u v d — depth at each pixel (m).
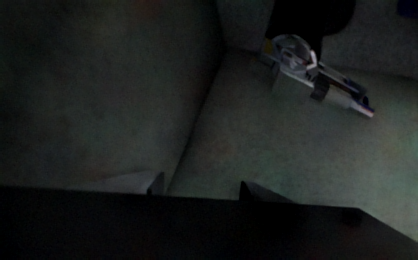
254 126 0.203
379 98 0.238
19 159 0.073
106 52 0.100
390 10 0.187
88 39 0.091
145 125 0.133
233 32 0.220
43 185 0.082
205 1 0.184
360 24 0.200
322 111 0.221
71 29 0.084
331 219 0.050
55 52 0.079
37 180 0.080
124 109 0.115
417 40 0.206
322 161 0.193
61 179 0.088
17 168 0.073
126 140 0.119
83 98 0.092
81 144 0.094
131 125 0.121
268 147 0.194
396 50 0.217
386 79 0.254
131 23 0.111
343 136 0.209
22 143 0.074
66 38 0.082
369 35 0.207
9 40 0.067
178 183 0.170
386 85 0.249
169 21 0.141
